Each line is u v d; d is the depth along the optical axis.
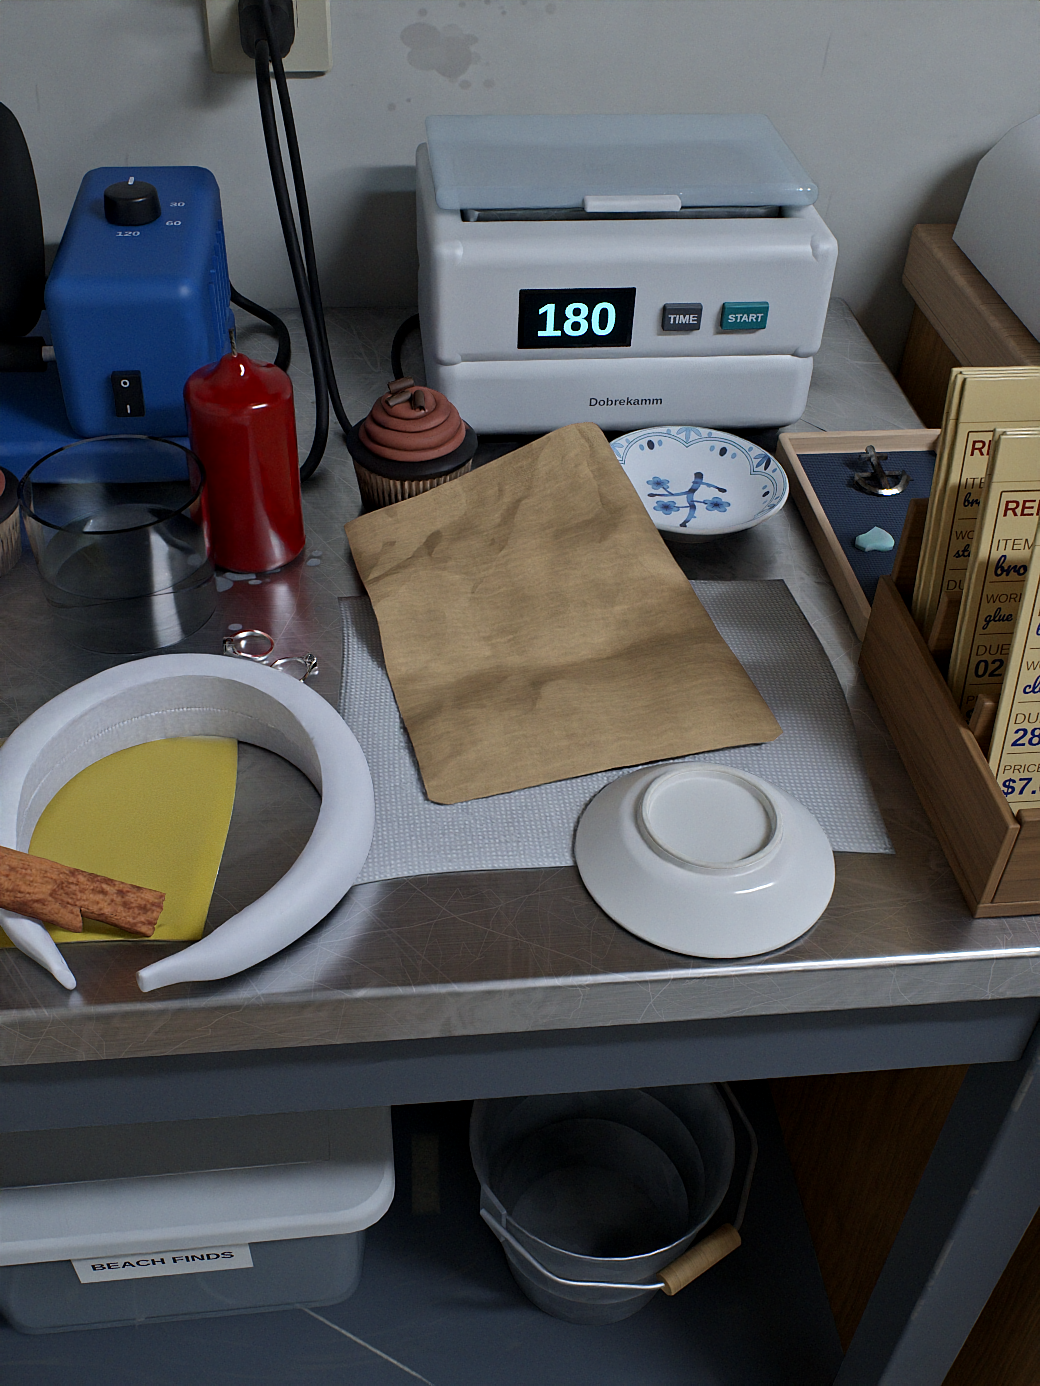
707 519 0.699
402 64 0.802
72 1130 0.881
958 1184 0.666
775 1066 0.577
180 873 0.521
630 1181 1.043
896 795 0.565
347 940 0.501
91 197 0.721
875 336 0.948
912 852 0.542
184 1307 0.970
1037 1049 0.578
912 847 0.544
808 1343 0.962
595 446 0.666
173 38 0.781
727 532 0.667
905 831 0.550
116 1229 0.834
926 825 0.553
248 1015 0.484
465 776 0.556
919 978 0.509
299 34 0.780
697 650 0.616
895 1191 1.022
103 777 0.558
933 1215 0.698
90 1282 0.981
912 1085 0.980
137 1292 0.977
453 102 0.819
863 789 0.566
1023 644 0.497
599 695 0.590
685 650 0.616
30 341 0.702
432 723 0.578
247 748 0.576
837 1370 0.949
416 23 0.788
